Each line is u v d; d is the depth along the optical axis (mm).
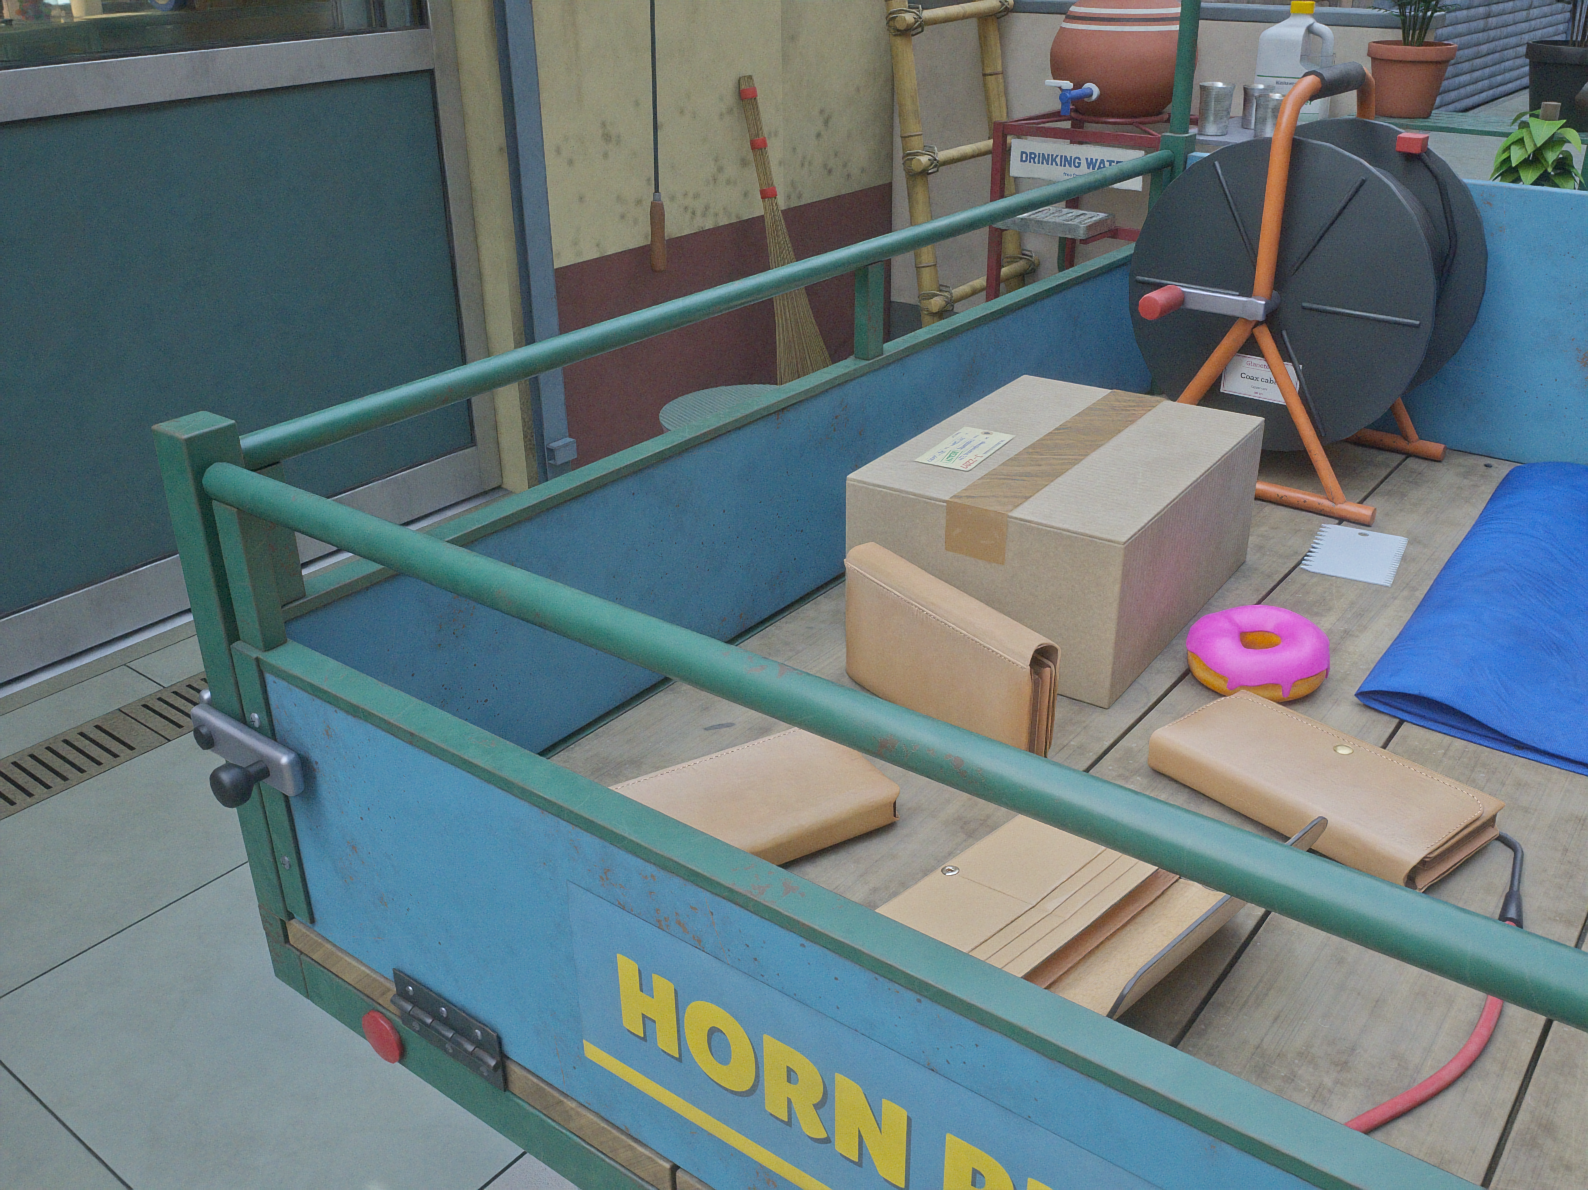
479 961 669
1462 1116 649
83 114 2116
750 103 3124
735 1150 592
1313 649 985
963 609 897
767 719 982
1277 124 1198
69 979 1625
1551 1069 674
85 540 2304
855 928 504
